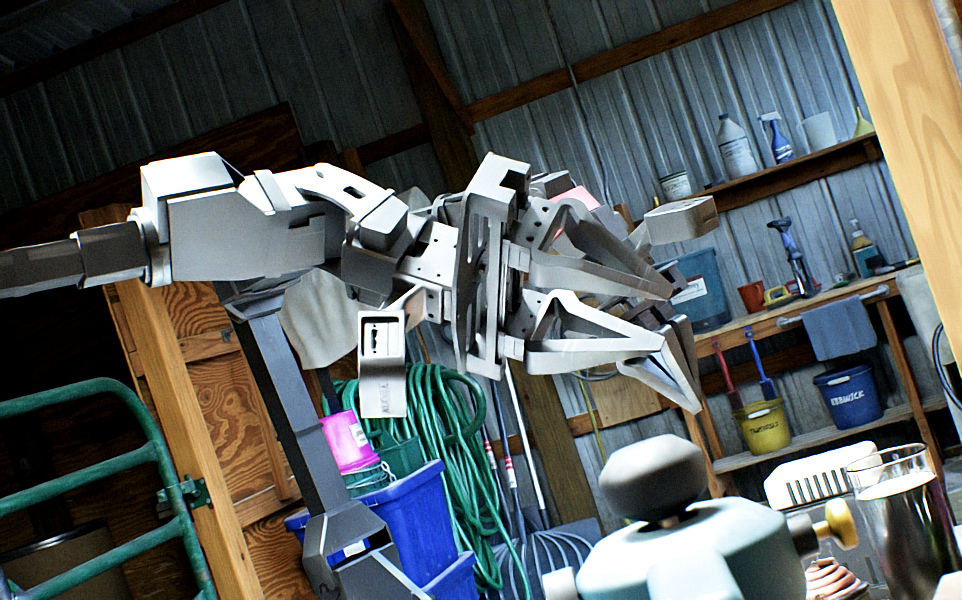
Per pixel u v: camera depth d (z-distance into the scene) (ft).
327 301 20.393
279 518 19.417
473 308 2.985
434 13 23.638
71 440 25.631
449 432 21.697
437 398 21.654
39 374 25.694
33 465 25.406
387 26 23.850
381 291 2.906
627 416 23.125
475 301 2.983
